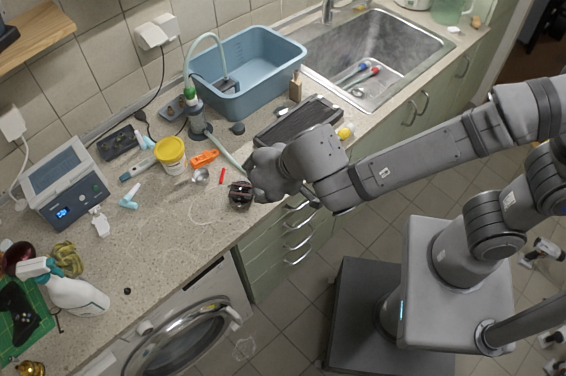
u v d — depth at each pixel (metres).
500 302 0.717
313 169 0.547
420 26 1.385
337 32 1.399
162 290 0.787
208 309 1.021
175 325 0.937
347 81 1.577
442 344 0.677
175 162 0.919
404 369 1.175
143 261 0.828
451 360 1.178
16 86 0.770
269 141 0.995
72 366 0.679
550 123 0.354
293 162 0.594
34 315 0.701
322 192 0.560
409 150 0.464
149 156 0.991
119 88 1.030
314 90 1.149
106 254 0.838
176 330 0.935
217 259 0.859
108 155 1.015
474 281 0.701
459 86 1.754
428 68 1.217
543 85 0.350
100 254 0.838
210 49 1.084
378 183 0.505
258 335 1.548
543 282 1.610
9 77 0.741
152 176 0.969
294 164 0.594
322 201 0.569
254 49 1.217
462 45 1.318
